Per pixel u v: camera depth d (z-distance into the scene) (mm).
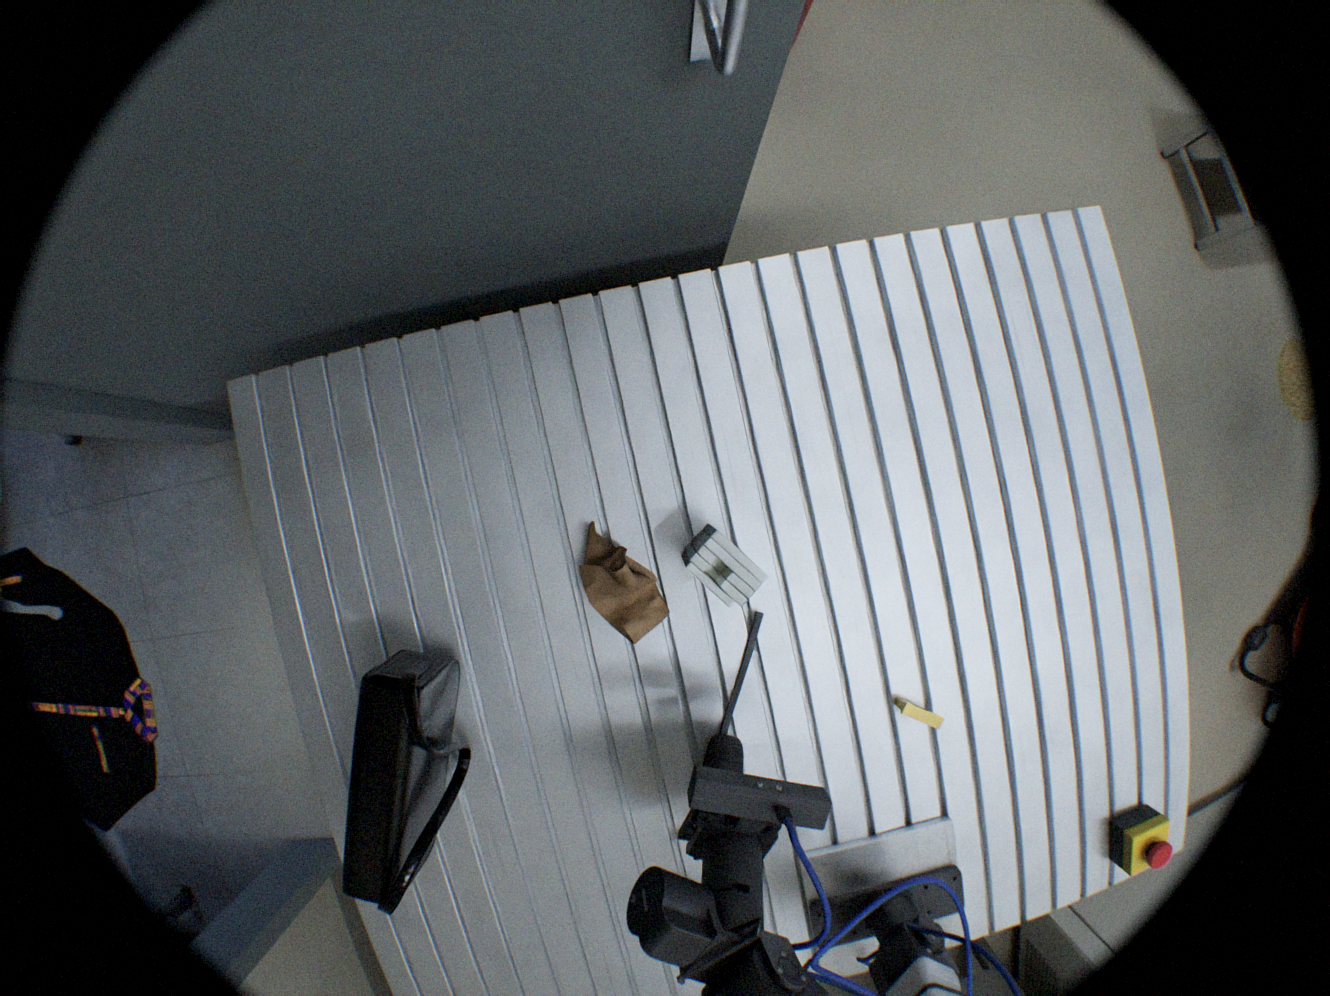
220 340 857
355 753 549
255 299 751
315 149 482
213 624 1403
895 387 686
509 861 686
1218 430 1403
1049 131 1403
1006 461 686
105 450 1403
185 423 1152
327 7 334
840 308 686
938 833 675
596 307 698
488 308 1005
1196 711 1403
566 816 686
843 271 686
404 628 686
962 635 686
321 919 1218
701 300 686
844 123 1403
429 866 686
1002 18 1403
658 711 686
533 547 686
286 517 686
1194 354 1403
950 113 1403
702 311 686
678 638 686
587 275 946
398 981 686
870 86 1403
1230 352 1403
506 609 686
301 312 835
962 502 686
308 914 1180
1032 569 686
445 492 686
